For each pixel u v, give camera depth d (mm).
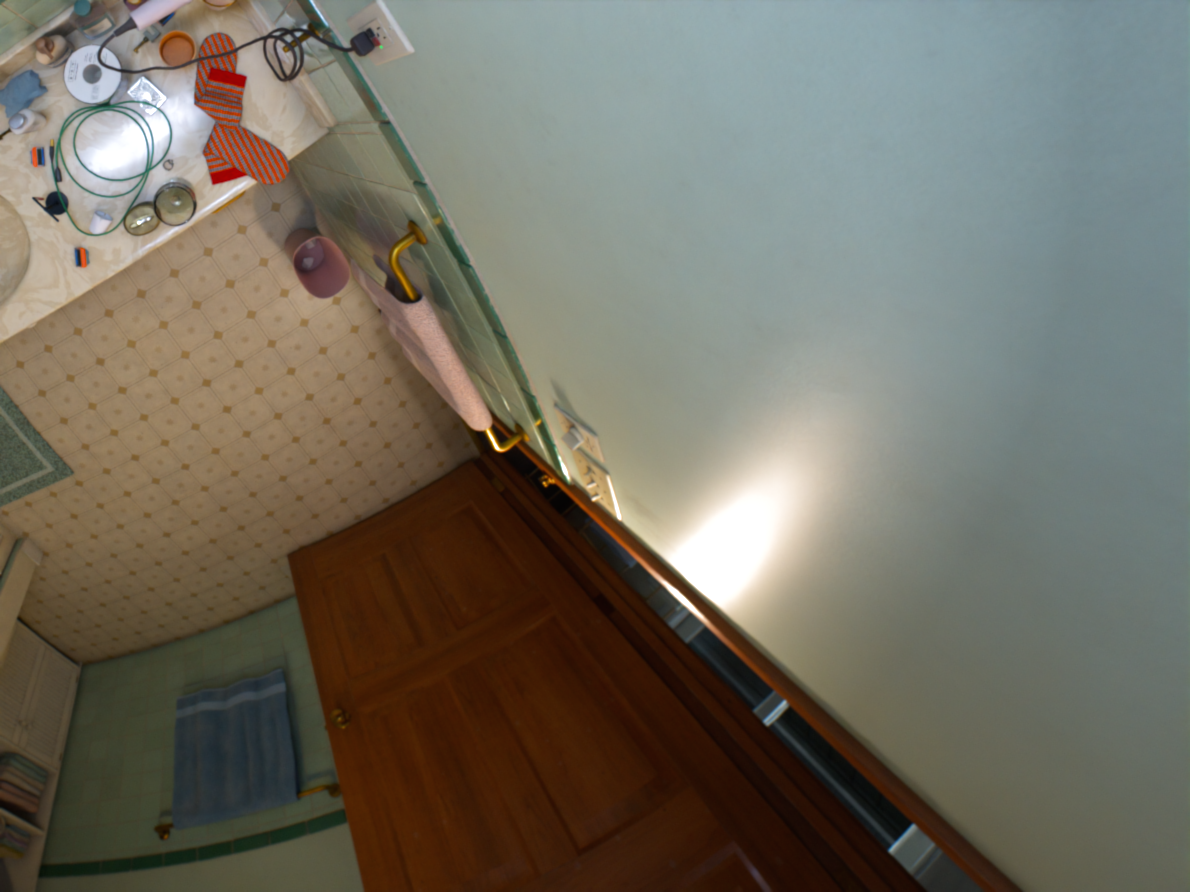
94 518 1786
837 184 110
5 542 1698
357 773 624
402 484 1790
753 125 155
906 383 76
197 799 767
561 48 287
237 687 1265
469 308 763
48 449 1789
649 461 357
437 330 788
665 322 281
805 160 127
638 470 388
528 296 530
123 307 1824
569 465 629
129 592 1767
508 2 316
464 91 446
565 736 469
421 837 393
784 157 139
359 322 1821
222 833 647
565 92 305
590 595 836
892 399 83
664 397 305
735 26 147
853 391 105
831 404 120
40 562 1774
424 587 1251
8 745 1011
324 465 1797
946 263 61
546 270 457
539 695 614
